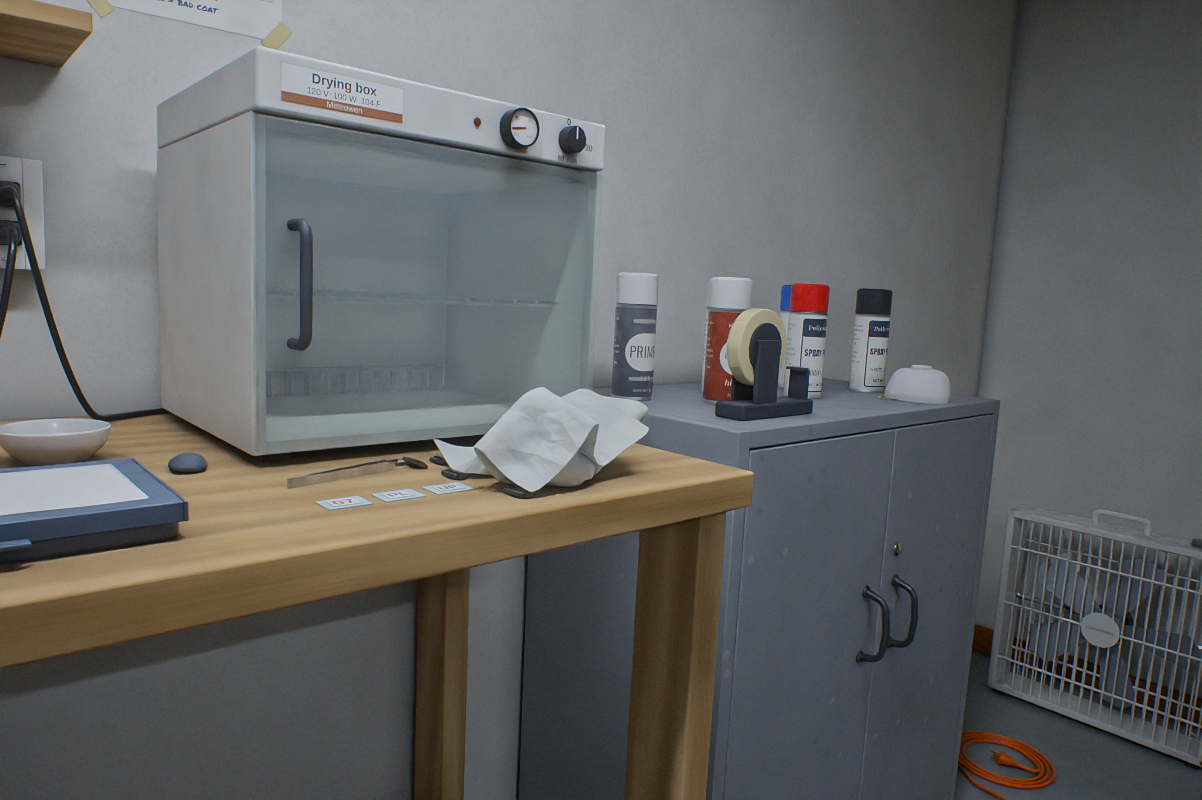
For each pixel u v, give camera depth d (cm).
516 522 59.6
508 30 122.9
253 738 110.4
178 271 83.8
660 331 153.2
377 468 70.3
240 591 46.7
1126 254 218.3
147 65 91.9
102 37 88.7
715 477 74.9
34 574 43.0
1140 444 218.0
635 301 125.1
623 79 139.2
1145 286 215.3
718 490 74.8
